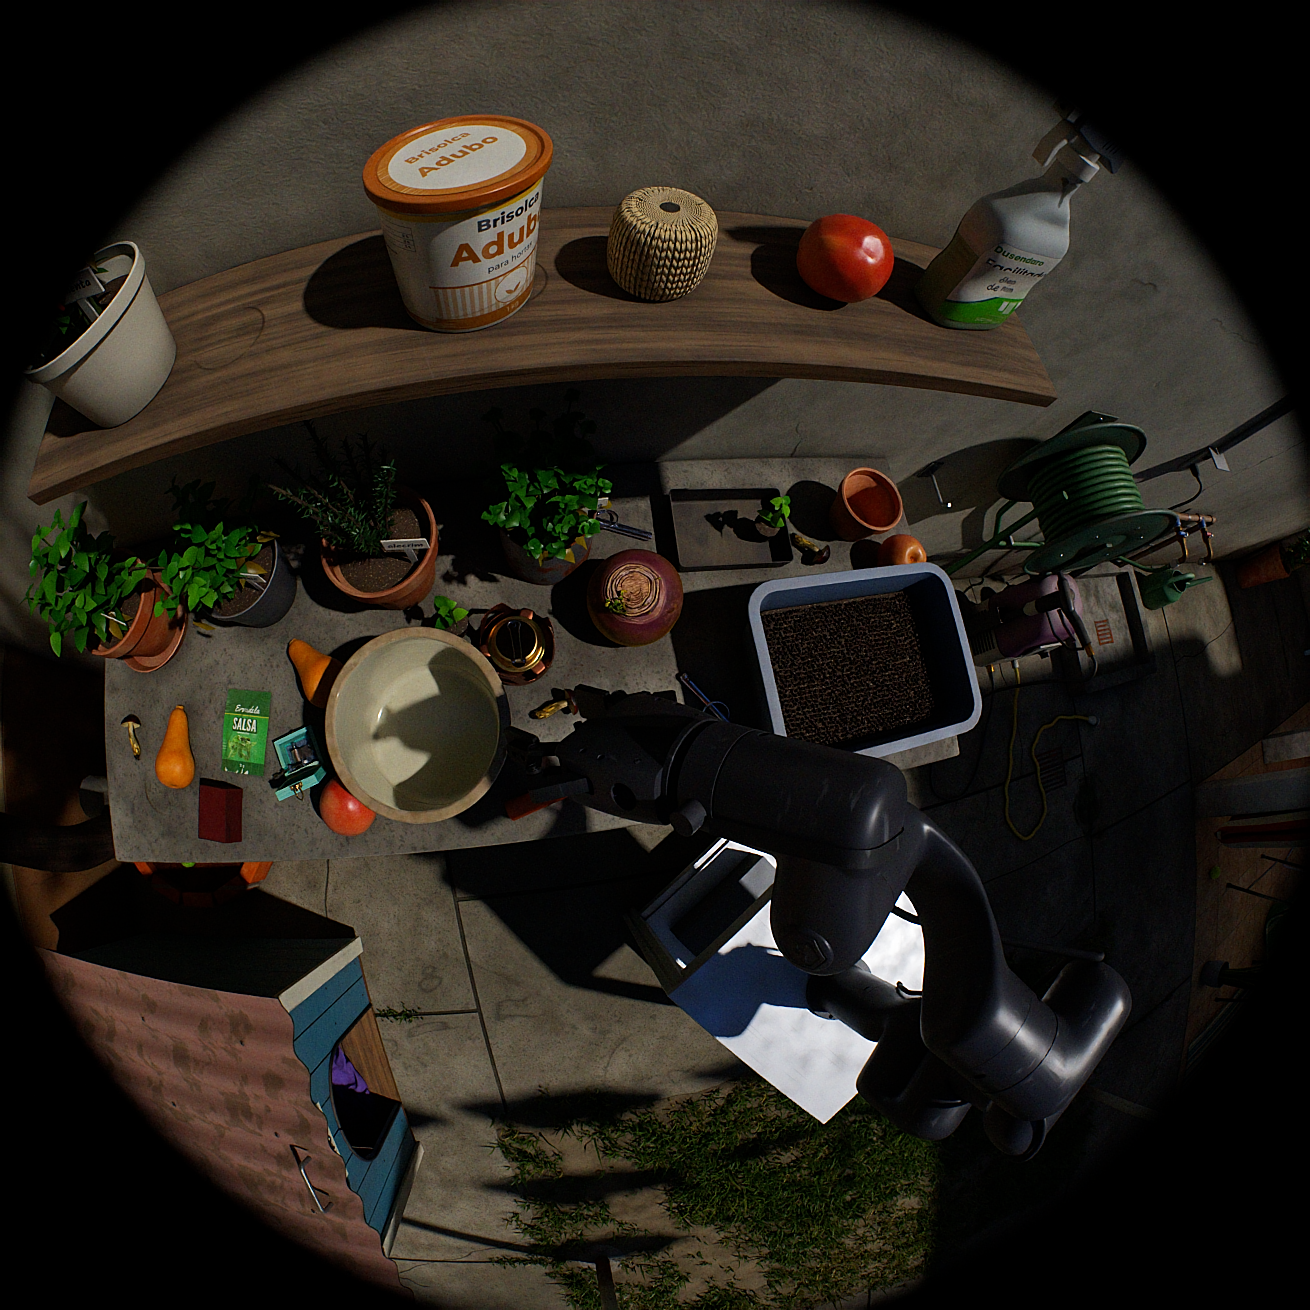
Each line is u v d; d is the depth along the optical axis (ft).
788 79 0.961
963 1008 1.088
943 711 2.694
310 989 3.235
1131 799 6.255
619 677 2.708
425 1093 4.393
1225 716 7.010
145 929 4.171
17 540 1.855
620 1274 4.063
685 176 1.301
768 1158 4.681
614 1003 4.902
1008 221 1.033
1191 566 7.500
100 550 1.671
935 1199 4.694
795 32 0.807
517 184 0.838
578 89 0.963
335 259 1.217
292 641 2.443
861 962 3.042
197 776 2.279
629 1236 4.240
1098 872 5.947
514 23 0.731
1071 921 5.752
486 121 0.880
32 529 1.851
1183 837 6.330
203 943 3.857
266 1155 2.186
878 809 1.016
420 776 2.448
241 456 2.104
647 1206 4.378
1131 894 5.975
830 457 3.147
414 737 2.479
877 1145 4.823
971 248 1.178
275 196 1.010
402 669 2.445
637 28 0.796
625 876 5.198
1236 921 6.288
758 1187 4.488
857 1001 2.551
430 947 4.760
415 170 0.819
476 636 2.647
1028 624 5.032
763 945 3.022
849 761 1.103
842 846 1.023
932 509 4.157
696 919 4.430
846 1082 2.892
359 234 1.246
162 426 1.052
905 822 1.279
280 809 2.333
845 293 1.297
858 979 2.730
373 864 4.839
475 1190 4.171
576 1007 4.843
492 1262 3.905
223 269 1.168
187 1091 2.258
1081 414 2.760
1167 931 5.973
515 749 1.572
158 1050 2.289
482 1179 4.224
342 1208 2.128
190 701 2.344
